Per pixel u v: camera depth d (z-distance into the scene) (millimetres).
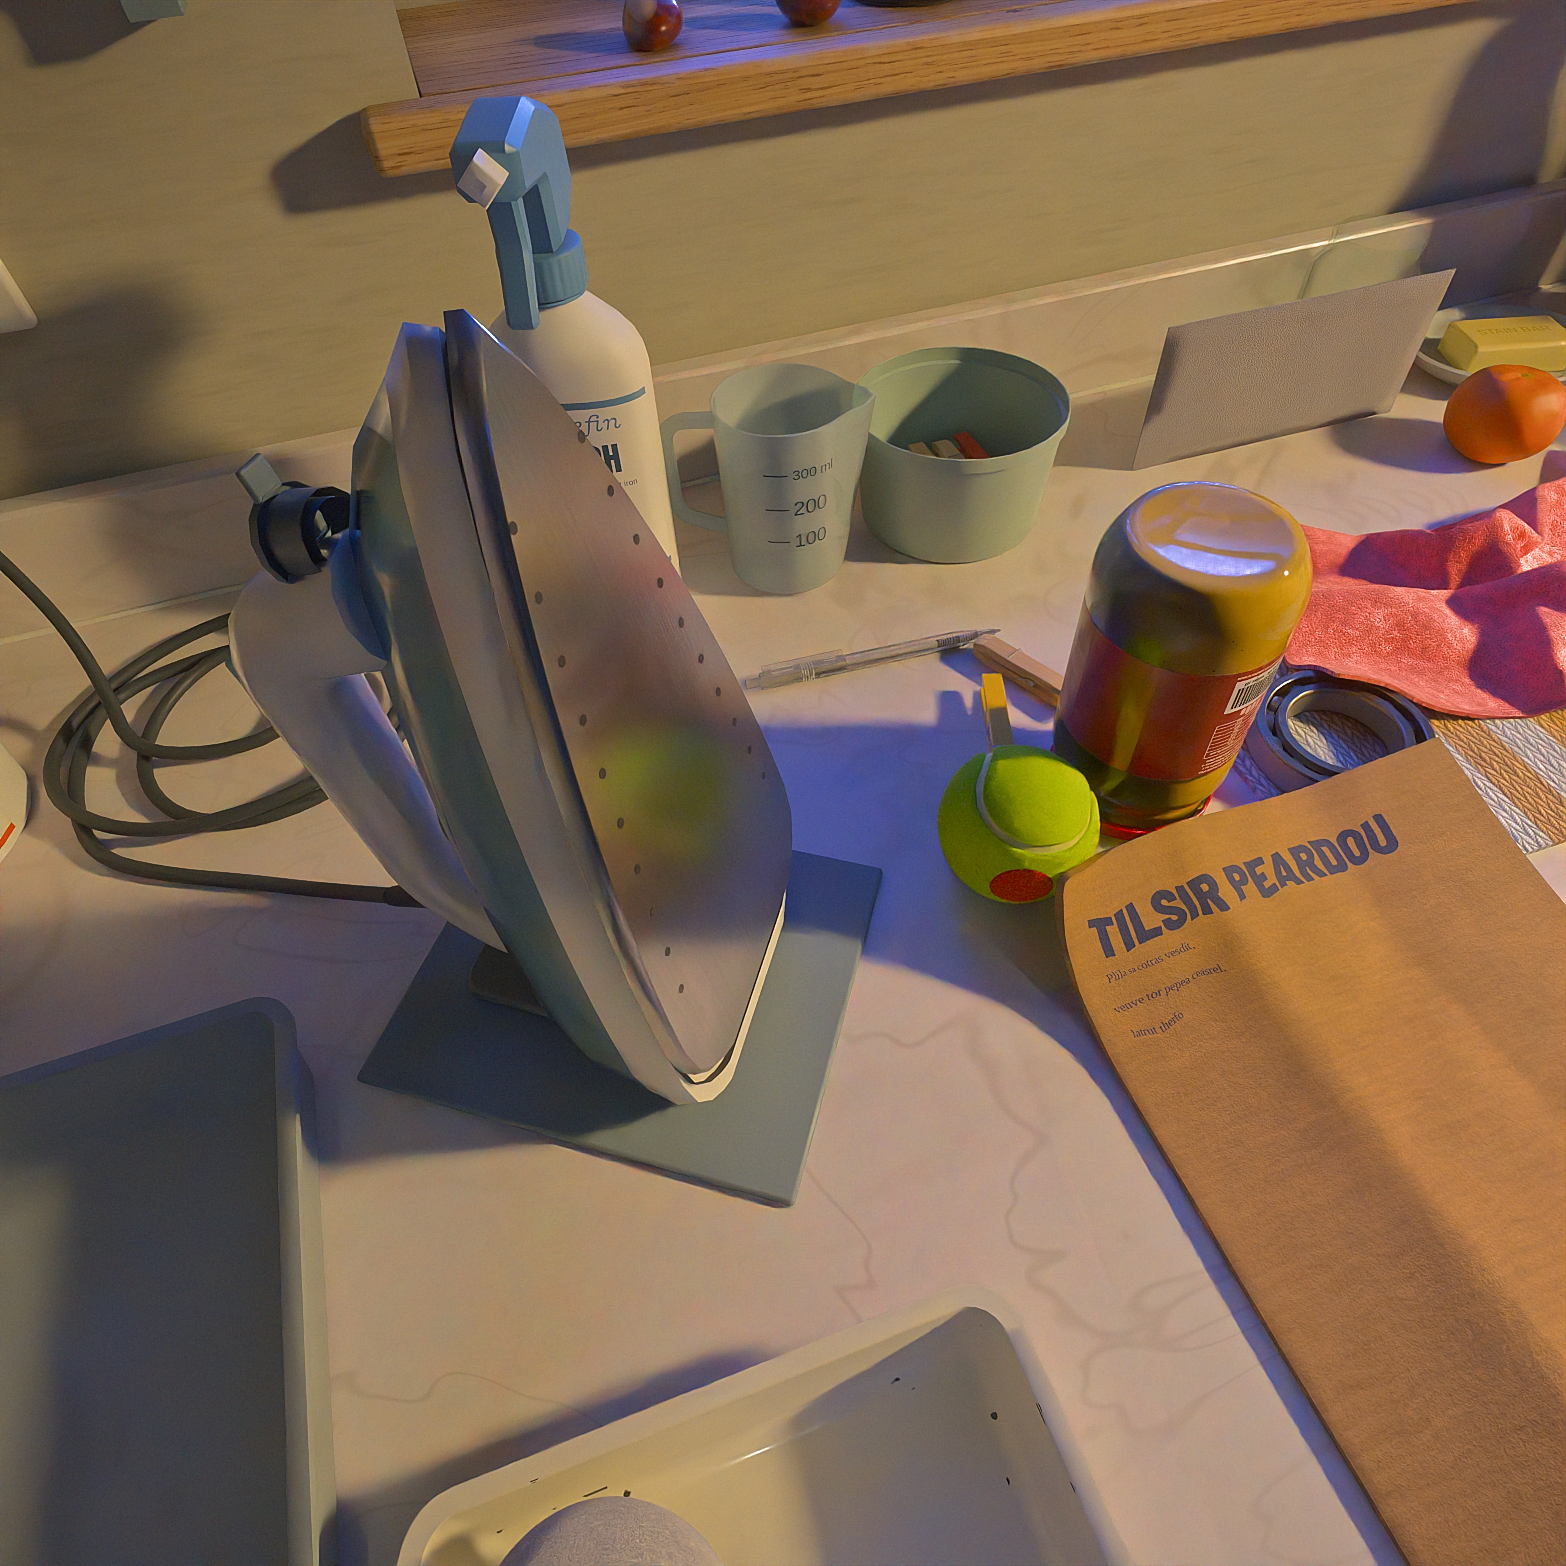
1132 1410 310
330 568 257
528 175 369
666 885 296
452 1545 276
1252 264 670
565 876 274
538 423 223
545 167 392
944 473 532
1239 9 542
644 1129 370
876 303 627
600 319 443
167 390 530
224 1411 318
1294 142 641
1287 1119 357
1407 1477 292
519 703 242
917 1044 392
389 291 530
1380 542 561
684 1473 302
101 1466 310
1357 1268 326
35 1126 364
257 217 487
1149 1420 308
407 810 355
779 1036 392
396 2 577
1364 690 484
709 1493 299
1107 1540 259
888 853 452
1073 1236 344
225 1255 349
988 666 528
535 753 250
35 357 499
